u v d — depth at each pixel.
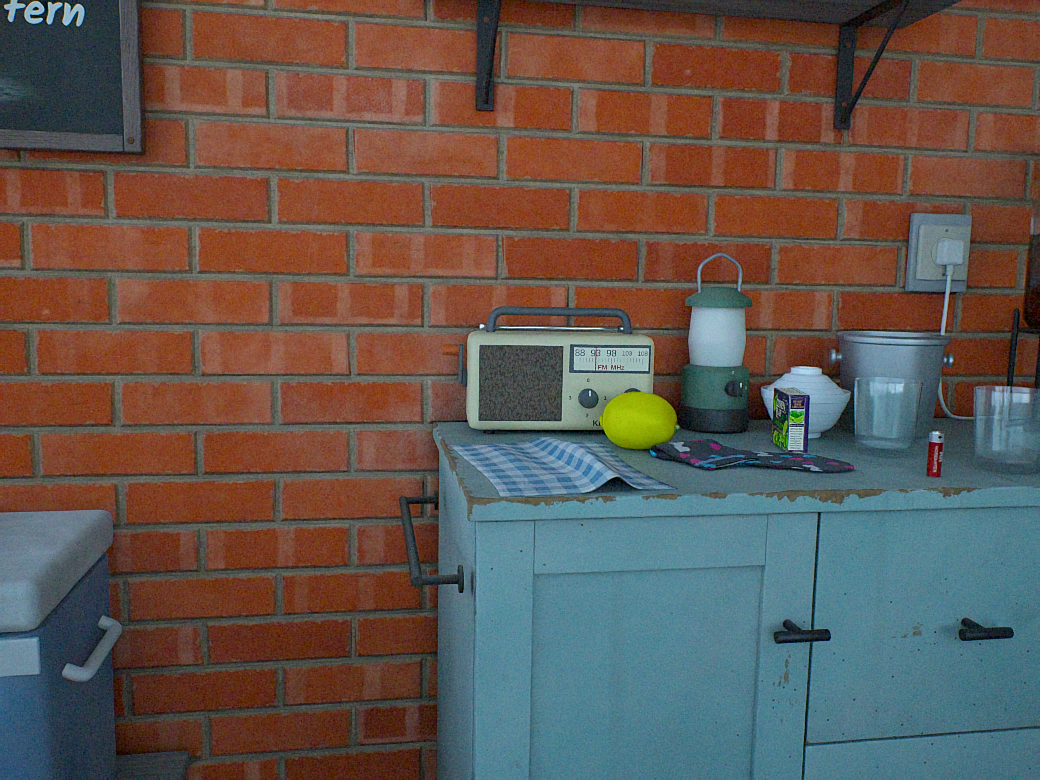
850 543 0.915
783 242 1.341
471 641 0.889
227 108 1.181
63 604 0.963
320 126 1.206
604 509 0.851
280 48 1.183
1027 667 0.971
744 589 0.909
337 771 1.324
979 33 1.353
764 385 1.362
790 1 1.206
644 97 1.274
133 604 1.242
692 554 0.886
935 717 0.959
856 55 1.324
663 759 0.918
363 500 1.279
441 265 1.255
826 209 1.343
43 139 1.124
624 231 1.295
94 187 1.165
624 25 1.257
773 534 0.898
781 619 0.912
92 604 1.068
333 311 1.238
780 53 1.301
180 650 1.261
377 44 1.203
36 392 1.185
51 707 0.922
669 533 0.879
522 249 1.272
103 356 1.194
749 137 1.309
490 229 1.264
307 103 1.198
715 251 1.322
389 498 1.285
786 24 1.296
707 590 0.903
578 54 1.251
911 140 1.352
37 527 1.059
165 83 1.165
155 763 1.209
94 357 1.193
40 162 1.154
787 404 1.083
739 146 1.309
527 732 0.880
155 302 1.197
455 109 1.232
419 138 1.228
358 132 1.213
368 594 1.297
